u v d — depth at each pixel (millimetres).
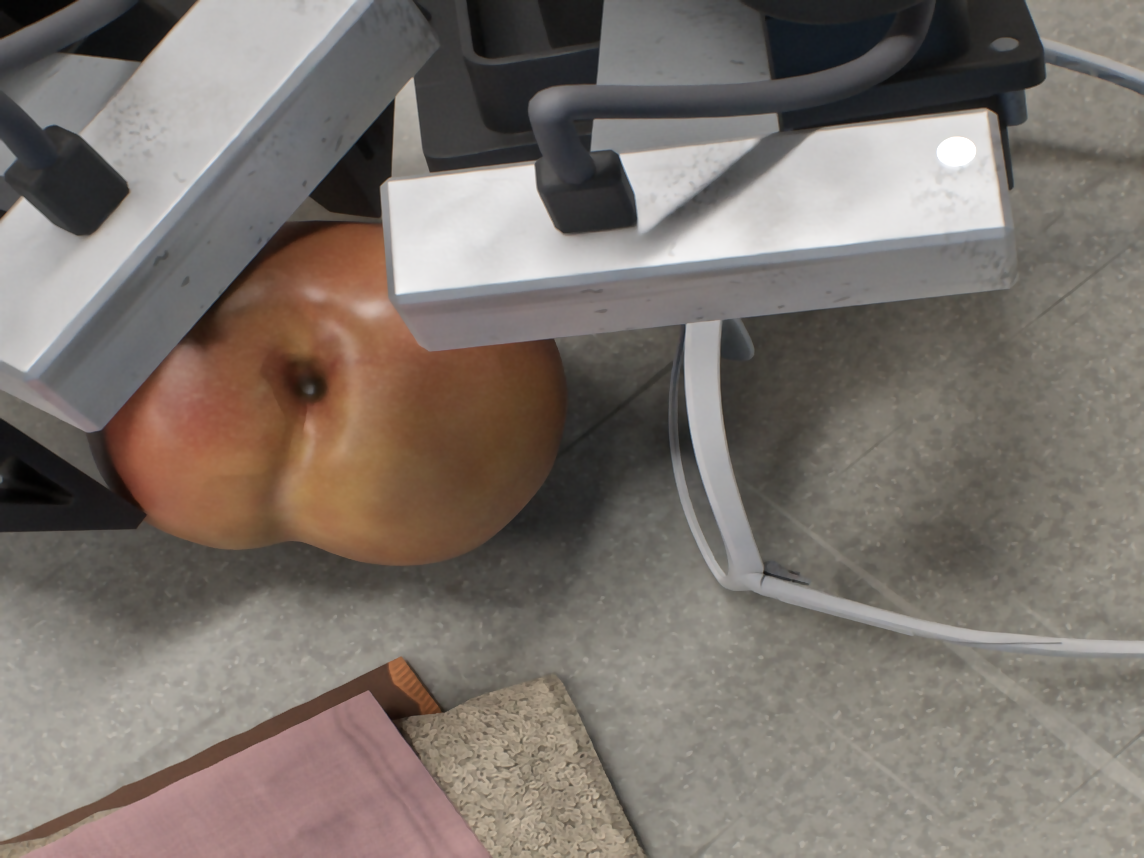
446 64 571
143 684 647
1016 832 640
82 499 593
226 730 645
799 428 655
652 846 640
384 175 612
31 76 496
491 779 633
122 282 457
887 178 462
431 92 565
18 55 432
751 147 467
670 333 658
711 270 464
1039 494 652
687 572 650
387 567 651
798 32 537
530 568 650
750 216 464
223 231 469
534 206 470
